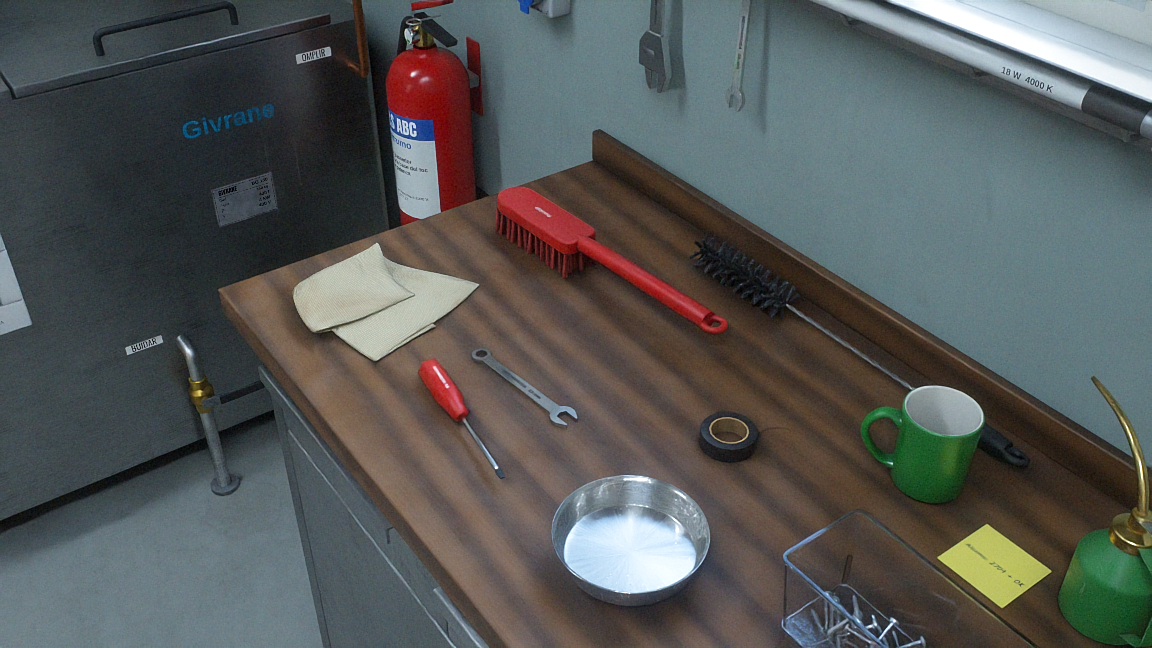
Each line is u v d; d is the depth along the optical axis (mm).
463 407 1235
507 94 1948
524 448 1214
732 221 1510
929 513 1138
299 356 1344
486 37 1939
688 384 1303
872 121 1281
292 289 1458
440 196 2019
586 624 1025
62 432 2169
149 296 2138
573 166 1851
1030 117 1109
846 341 1371
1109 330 1120
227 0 2126
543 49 1802
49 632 2093
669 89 1569
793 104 1377
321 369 1324
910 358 1323
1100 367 1144
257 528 2306
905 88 1225
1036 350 1203
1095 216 1088
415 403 1275
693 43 1492
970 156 1185
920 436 1104
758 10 1370
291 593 2169
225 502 2365
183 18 2052
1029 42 990
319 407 1269
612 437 1229
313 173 2222
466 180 2036
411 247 1540
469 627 1083
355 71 2133
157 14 2068
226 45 1989
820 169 1377
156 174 2028
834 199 1376
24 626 2104
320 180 2239
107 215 2011
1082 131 1068
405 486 1167
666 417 1256
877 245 1343
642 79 1612
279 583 2189
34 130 1864
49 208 1942
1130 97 936
